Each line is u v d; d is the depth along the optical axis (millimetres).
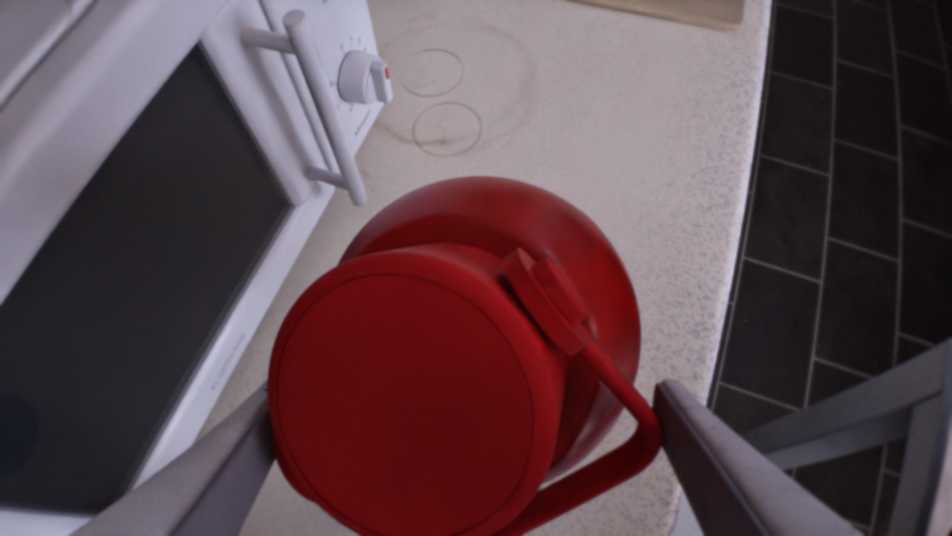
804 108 1482
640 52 501
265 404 94
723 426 77
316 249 453
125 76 228
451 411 72
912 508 288
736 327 1232
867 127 1420
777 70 1560
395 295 75
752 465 67
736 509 61
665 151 446
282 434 82
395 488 76
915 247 1237
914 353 1122
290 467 82
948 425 284
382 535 77
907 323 1157
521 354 69
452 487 73
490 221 102
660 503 327
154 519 63
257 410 91
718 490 67
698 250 401
